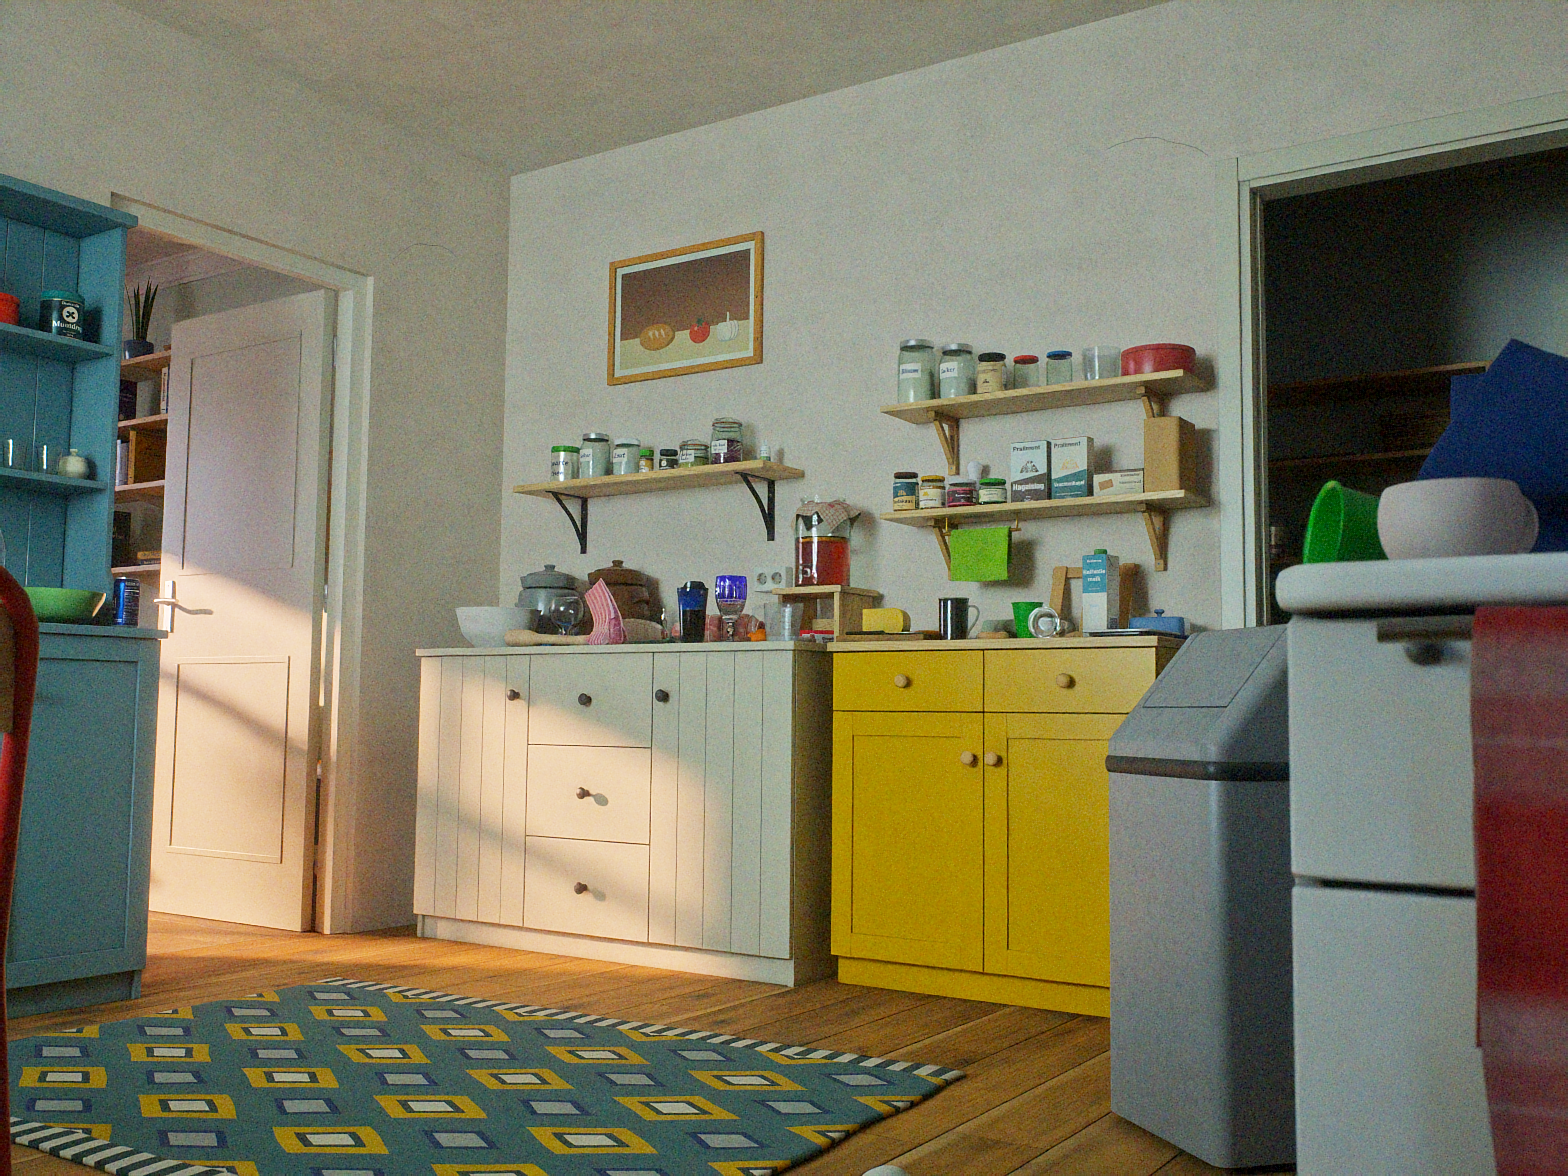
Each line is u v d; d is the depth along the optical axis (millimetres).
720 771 3849
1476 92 3451
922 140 4284
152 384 6347
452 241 4971
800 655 3782
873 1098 2602
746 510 4536
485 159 5059
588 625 4554
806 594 4153
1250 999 2233
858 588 4118
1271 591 5129
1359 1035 866
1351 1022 869
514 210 5197
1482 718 771
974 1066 2888
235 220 4254
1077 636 3754
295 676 4611
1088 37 4015
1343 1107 868
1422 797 856
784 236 4534
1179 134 3849
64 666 3336
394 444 4725
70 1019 3232
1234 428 3698
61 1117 2440
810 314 4458
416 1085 2674
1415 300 4935
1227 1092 2211
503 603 5083
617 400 4863
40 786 3279
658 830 3949
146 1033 3074
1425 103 3512
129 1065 2800
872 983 3718
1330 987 877
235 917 4686
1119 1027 2495
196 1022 3186
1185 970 2304
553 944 4167
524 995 3557
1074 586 3917
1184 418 3784
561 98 4548
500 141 4897
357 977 3772
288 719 4614
